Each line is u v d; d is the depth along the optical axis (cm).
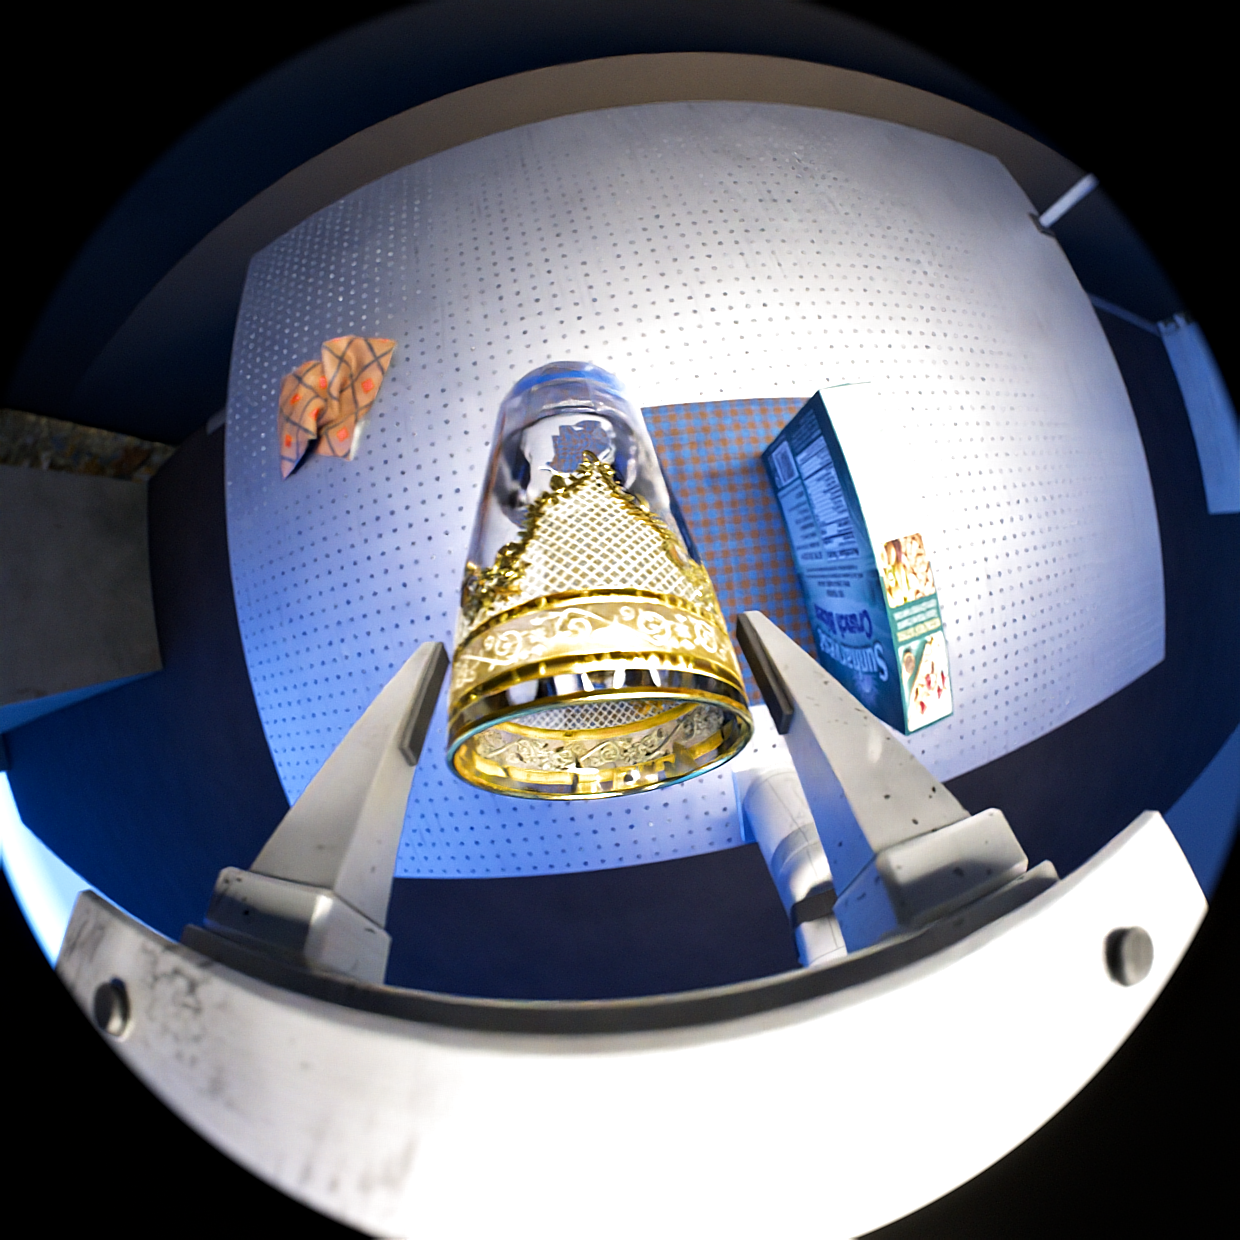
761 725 52.7
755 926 138.1
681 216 46.7
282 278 51.4
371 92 35.6
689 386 49.5
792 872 33.1
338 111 37.0
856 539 32.9
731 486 50.3
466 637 8.7
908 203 42.2
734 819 54.1
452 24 23.5
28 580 67.6
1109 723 118.6
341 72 26.1
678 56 40.8
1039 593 47.7
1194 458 93.5
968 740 50.7
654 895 139.3
